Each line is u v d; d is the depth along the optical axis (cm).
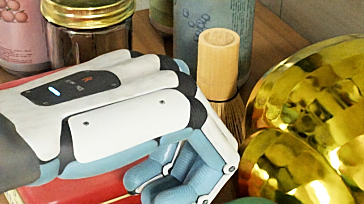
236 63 52.0
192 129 31.0
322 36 68.7
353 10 63.5
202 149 32.5
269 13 75.0
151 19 70.2
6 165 27.4
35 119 29.1
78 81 32.3
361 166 38.7
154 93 31.1
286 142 40.4
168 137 30.5
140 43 69.6
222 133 32.9
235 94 53.4
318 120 39.7
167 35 69.5
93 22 54.2
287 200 39.5
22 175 27.8
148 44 69.5
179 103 30.7
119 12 54.8
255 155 41.2
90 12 53.7
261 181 40.5
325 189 39.0
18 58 62.4
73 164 28.8
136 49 68.7
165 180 37.3
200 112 31.2
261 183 40.5
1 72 65.0
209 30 52.3
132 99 30.8
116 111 30.0
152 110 30.2
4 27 61.0
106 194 43.8
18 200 47.1
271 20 73.8
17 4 59.5
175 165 37.8
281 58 67.8
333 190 39.1
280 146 40.4
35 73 63.7
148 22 73.0
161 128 30.2
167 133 30.4
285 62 43.8
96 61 35.0
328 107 39.6
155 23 69.6
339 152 39.1
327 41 44.2
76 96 31.0
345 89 39.7
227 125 59.1
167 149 38.4
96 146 29.0
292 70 42.3
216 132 32.2
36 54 62.4
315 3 68.4
